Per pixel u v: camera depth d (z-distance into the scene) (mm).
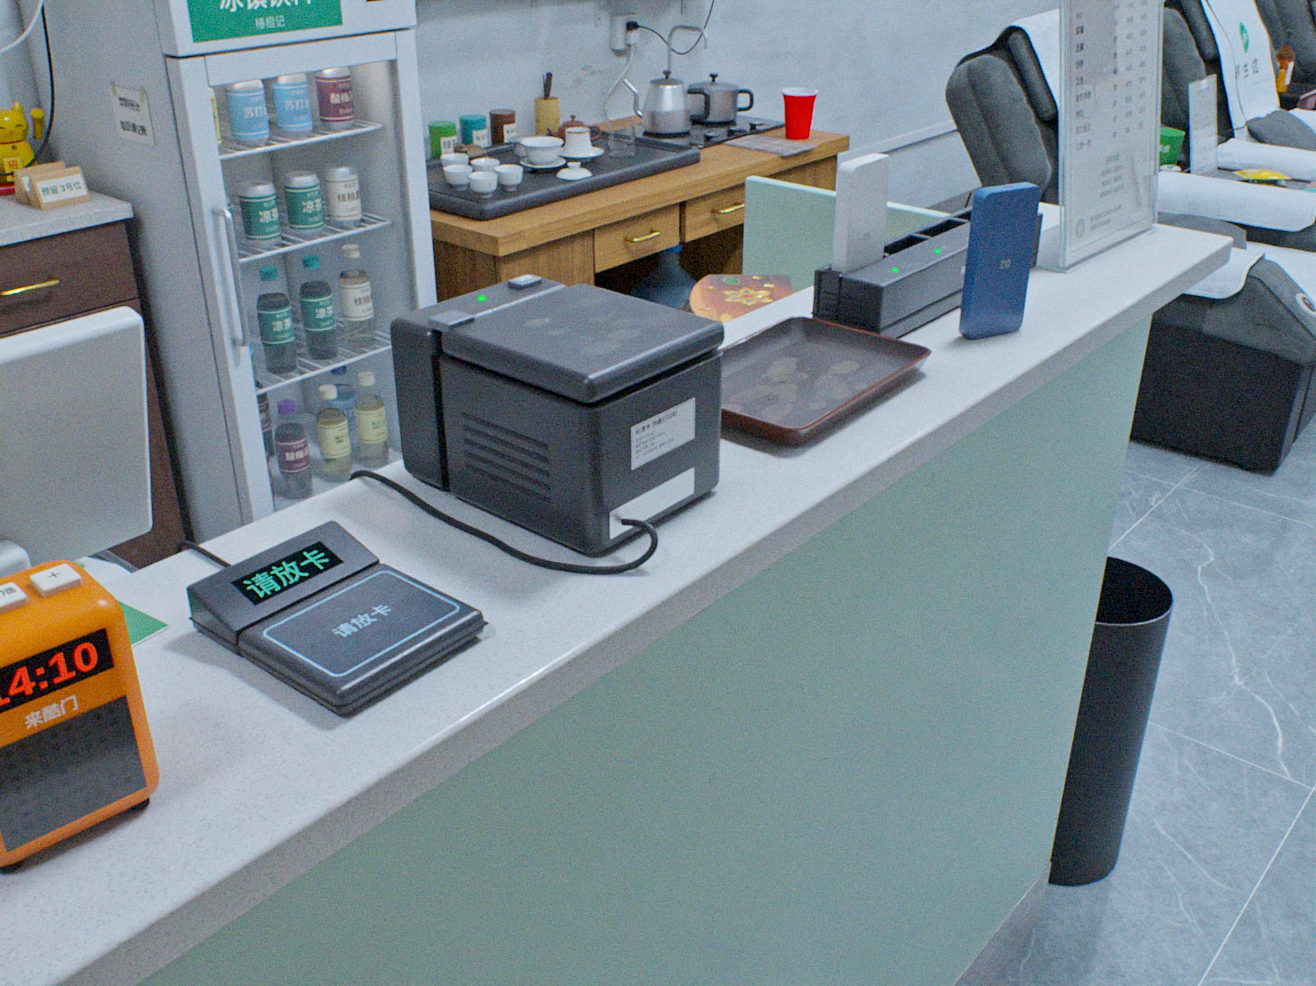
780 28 4149
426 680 666
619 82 3645
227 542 793
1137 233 1422
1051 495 1402
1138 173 1385
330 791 588
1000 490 1281
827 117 4512
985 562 1309
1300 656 2534
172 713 639
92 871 542
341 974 725
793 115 3367
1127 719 1838
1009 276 1106
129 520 953
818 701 1101
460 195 2765
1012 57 3462
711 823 1016
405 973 770
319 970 709
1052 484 1394
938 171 5256
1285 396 3125
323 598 702
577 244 2783
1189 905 1942
